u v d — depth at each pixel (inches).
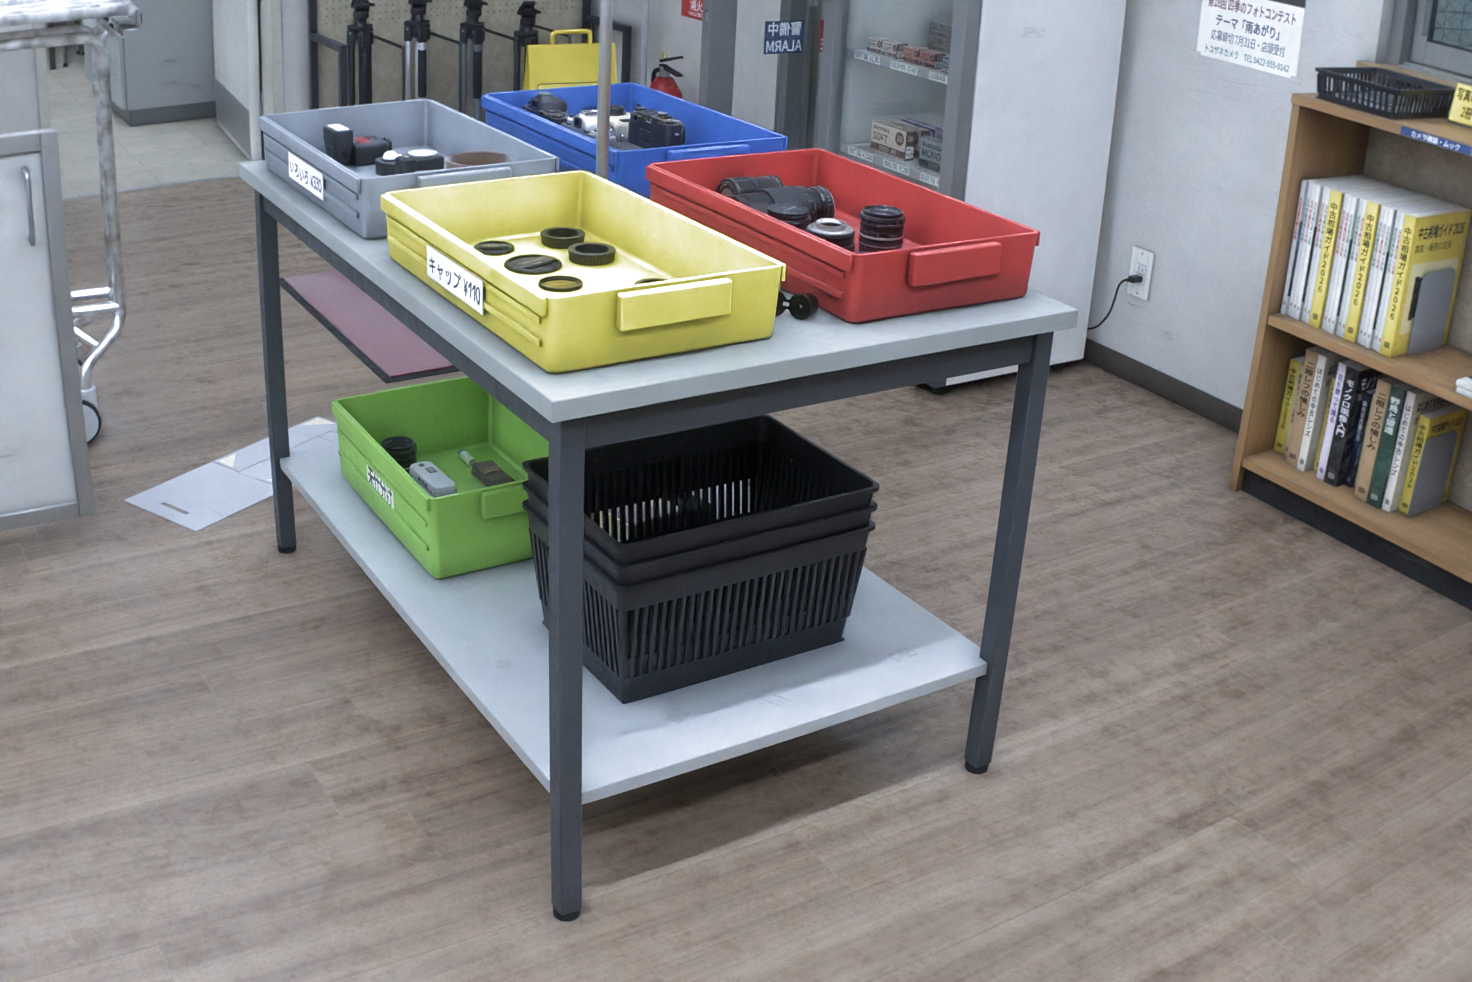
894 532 117.89
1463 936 75.41
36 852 77.28
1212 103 134.76
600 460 87.03
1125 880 80.31
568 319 65.13
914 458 130.87
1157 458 133.29
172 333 151.35
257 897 75.83
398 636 100.51
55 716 89.13
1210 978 73.04
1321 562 115.96
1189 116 137.43
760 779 88.03
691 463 90.37
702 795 86.38
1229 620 107.08
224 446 126.74
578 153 93.83
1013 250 77.34
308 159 88.72
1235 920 77.18
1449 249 112.73
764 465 93.13
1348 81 110.07
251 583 105.81
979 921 77.10
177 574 106.33
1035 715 95.18
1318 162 117.88
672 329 68.21
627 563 76.84
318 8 206.78
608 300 65.80
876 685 83.79
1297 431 124.15
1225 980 72.88
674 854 81.38
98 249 177.33
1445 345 117.12
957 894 79.08
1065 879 80.36
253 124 214.40
